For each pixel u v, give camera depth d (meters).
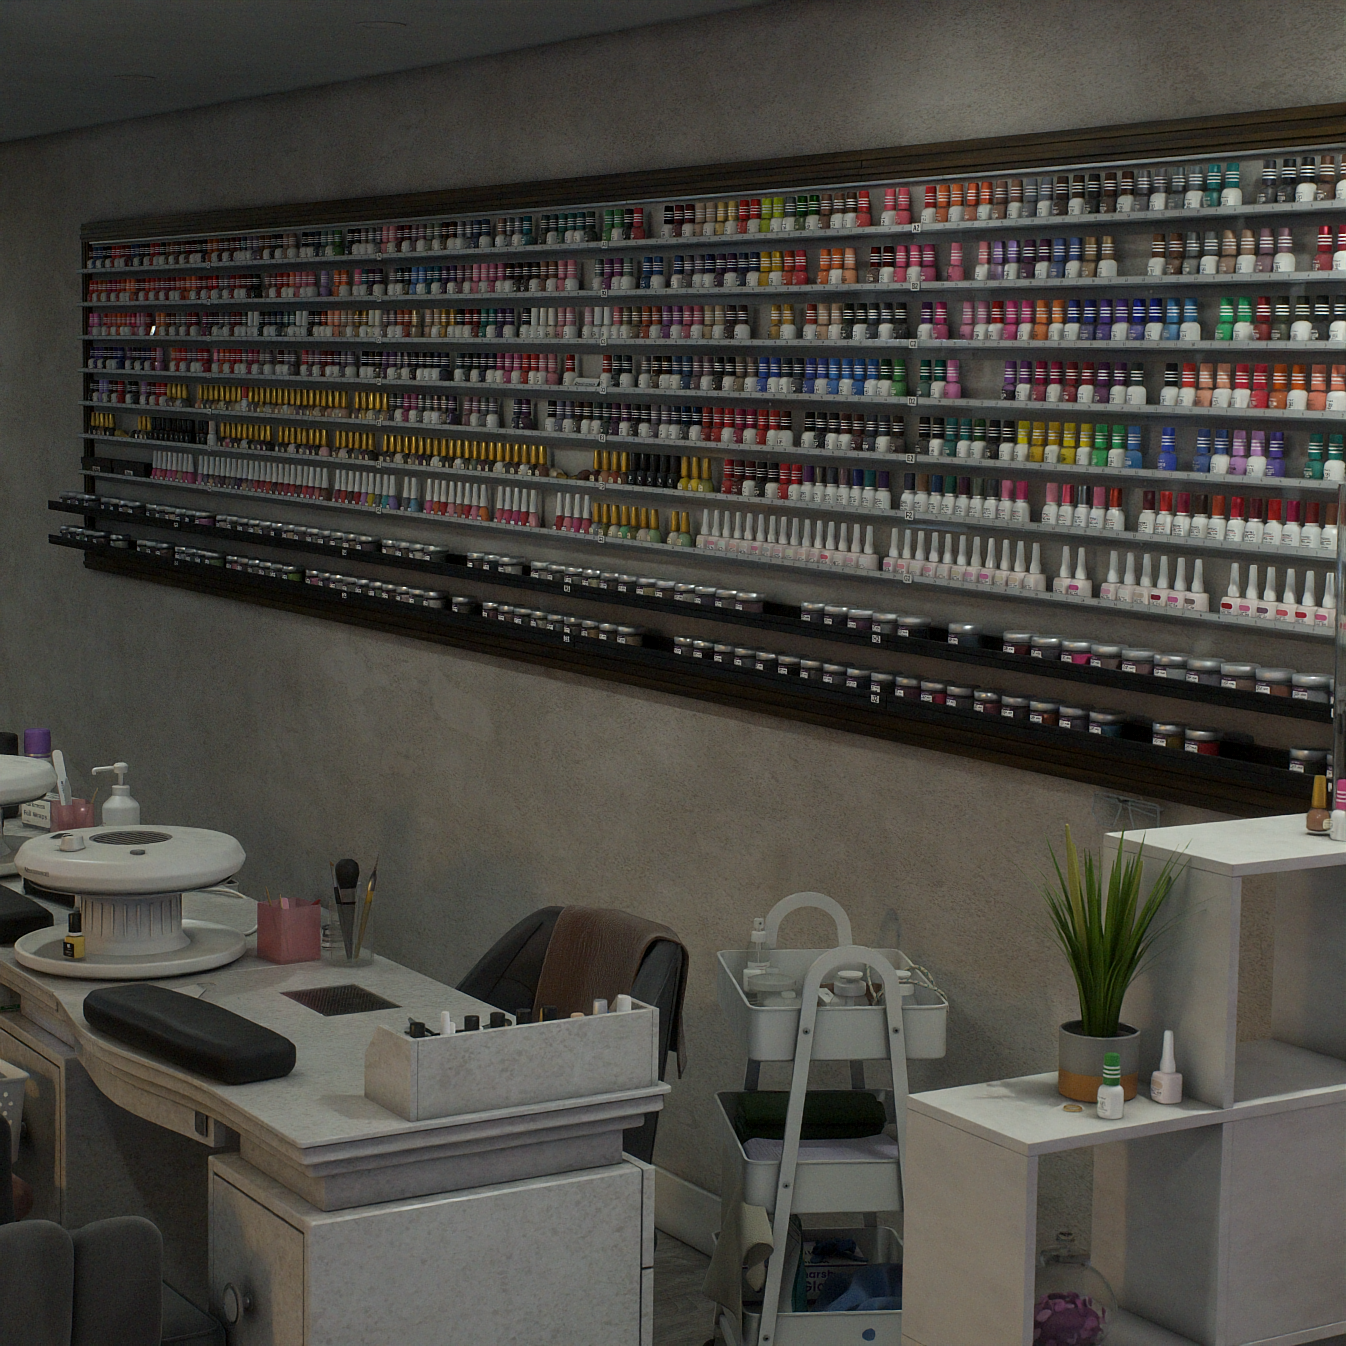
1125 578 4.025
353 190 6.306
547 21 5.121
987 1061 4.425
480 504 5.755
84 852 4.048
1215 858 3.087
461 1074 3.337
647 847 5.312
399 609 5.951
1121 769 4.079
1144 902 3.184
